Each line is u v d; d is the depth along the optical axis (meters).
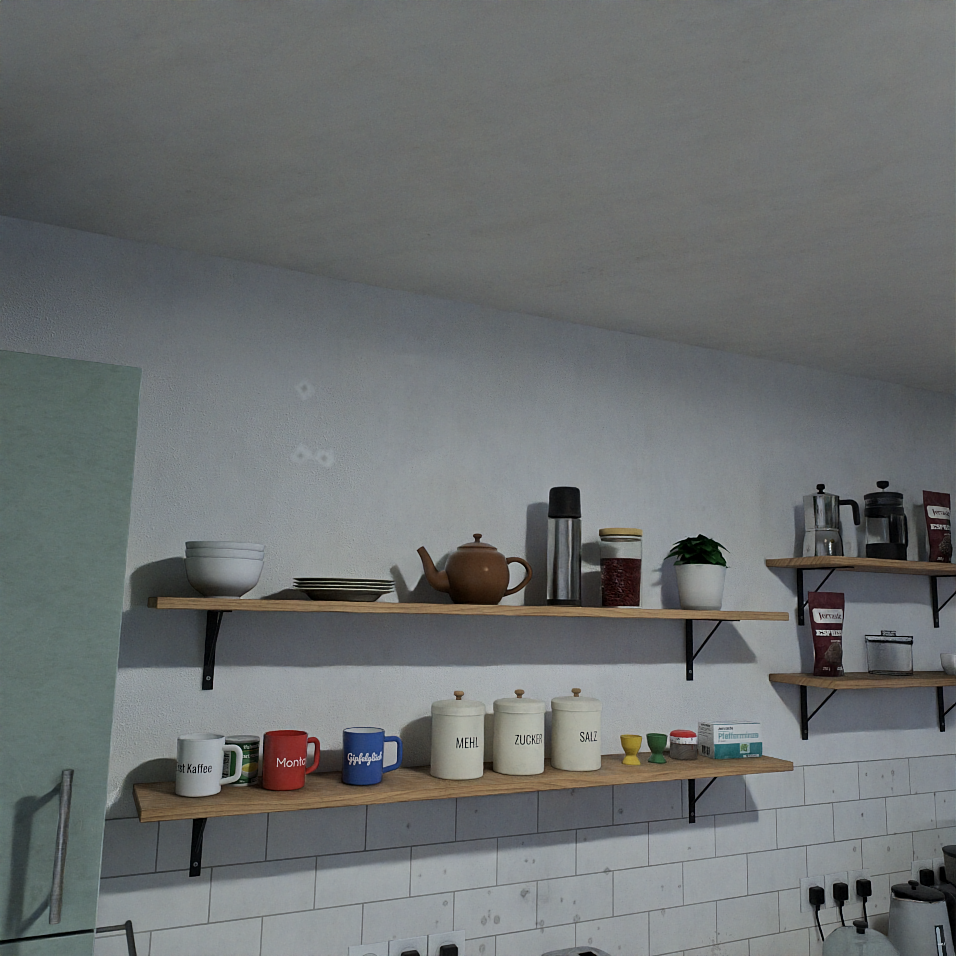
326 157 1.345
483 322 1.986
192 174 1.408
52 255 1.605
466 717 1.664
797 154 1.305
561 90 1.157
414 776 1.670
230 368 1.721
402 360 1.885
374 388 1.849
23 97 1.202
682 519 2.162
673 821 2.031
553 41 1.058
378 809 1.732
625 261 1.719
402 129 1.261
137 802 1.422
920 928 2.006
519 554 1.950
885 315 1.993
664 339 2.206
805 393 2.404
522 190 1.437
